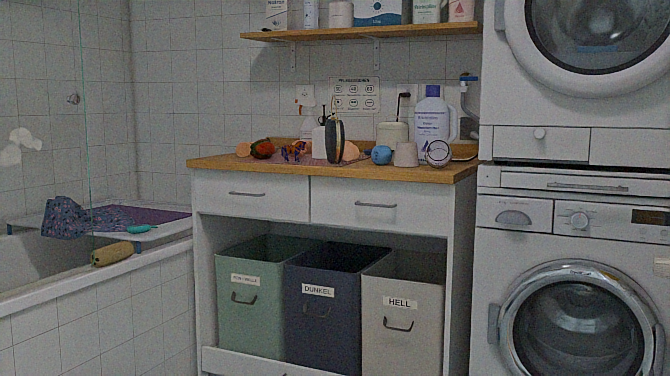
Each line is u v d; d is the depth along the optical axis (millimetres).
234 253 2435
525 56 1593
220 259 2293
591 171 1608
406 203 1874
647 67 1475
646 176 1554
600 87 1527
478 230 1760
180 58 2830
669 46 1450
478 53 2251
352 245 2487
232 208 2157
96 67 2753
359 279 2092
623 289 1573
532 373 1719
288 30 2426
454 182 1786
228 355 2263
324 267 2510
